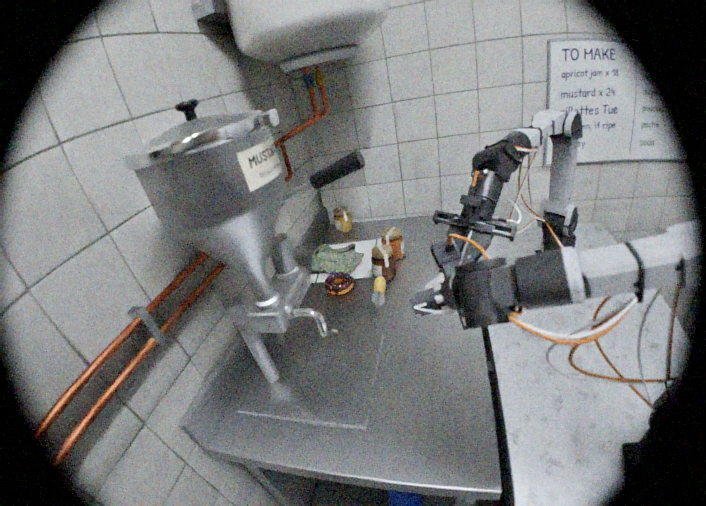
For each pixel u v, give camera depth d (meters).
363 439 0.580
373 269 0.984
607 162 1.048
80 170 0.429
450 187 1.252
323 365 0.739
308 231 1.217
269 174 0.425
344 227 1.323
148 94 0.549
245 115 0.393
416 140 1.183
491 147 0.571
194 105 0.401
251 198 0.407
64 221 0.406
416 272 0.995
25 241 0.351
